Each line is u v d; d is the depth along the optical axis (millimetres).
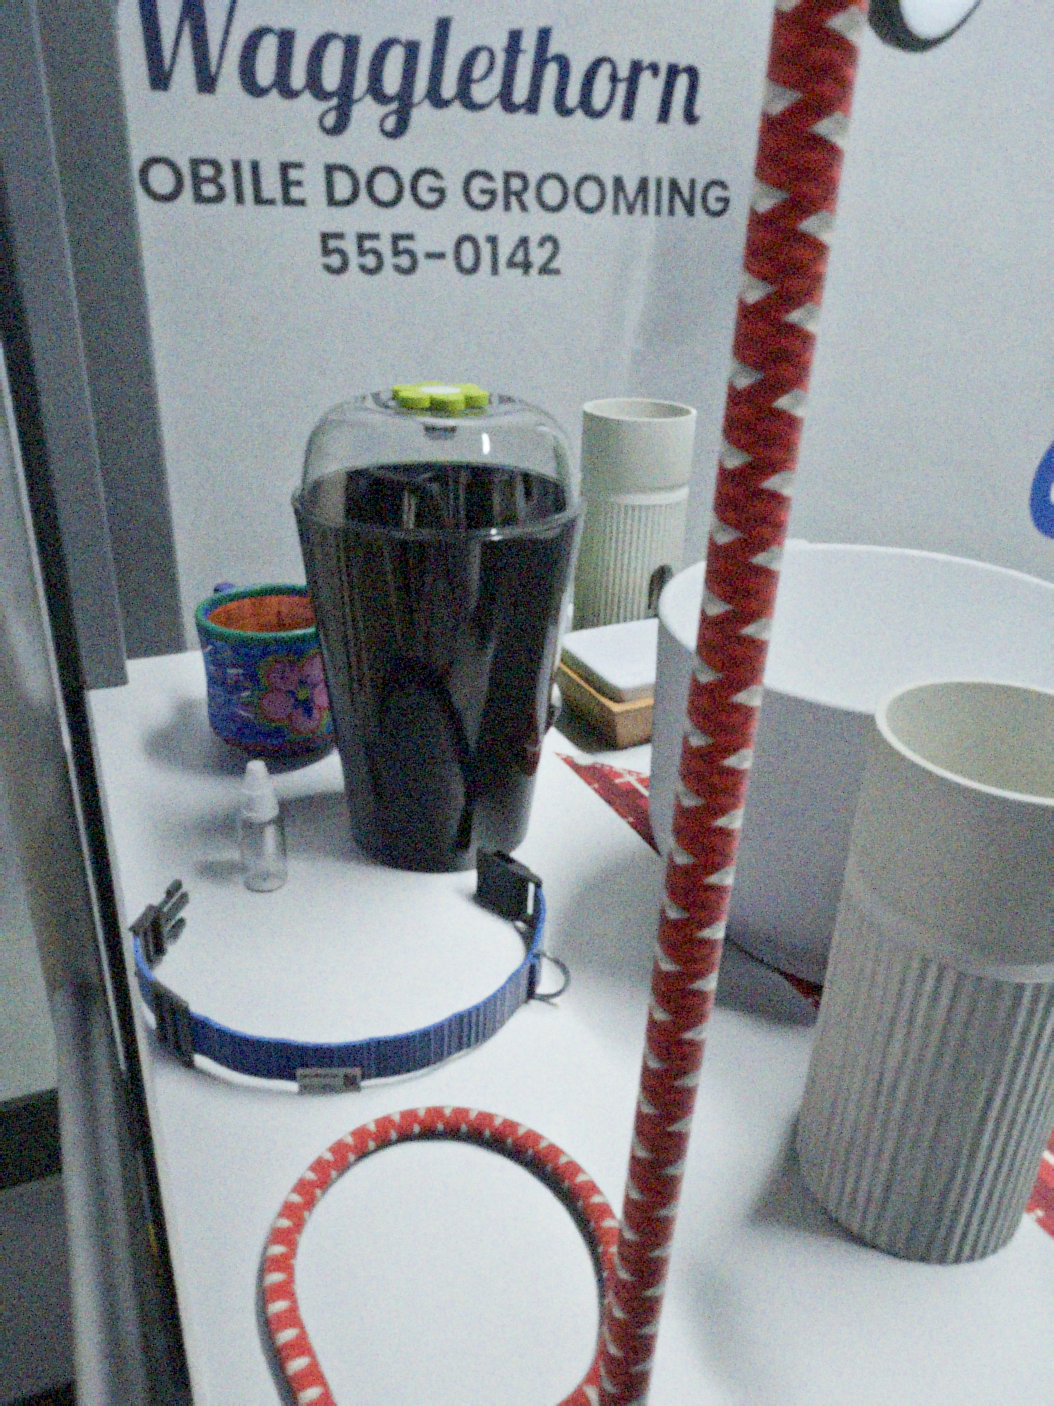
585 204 1003
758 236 125
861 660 576
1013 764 355
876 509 1283
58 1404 1324
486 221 971
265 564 1009
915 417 1249
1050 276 1250
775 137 120
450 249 966
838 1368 324
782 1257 357
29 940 1057
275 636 597
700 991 168
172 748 658
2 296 650
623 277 1040
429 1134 394
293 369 946
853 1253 359
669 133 1015
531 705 519
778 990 476
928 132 1128
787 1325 335
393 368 981
